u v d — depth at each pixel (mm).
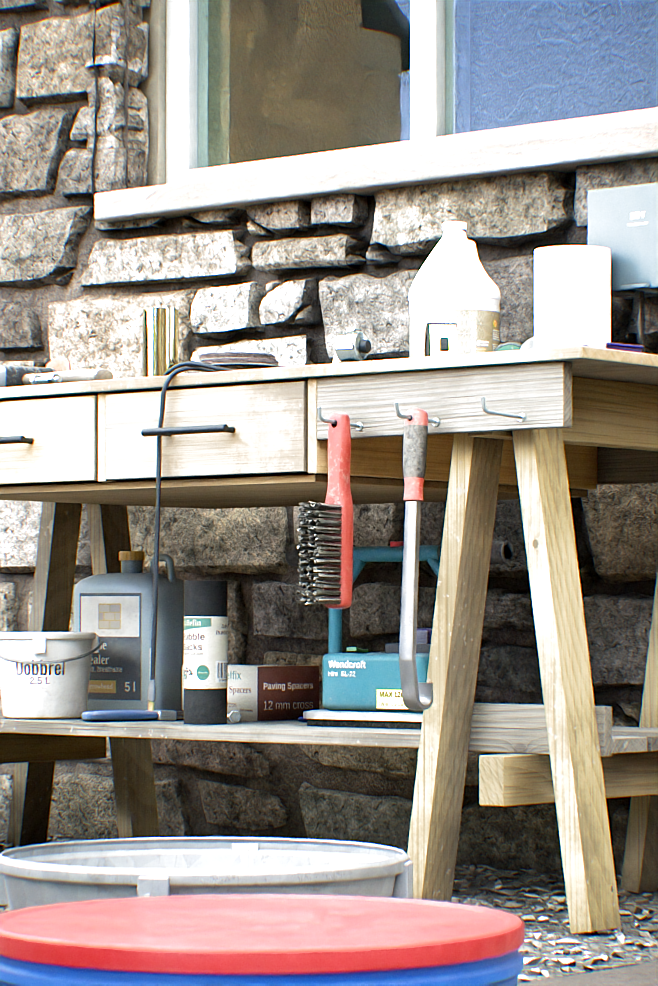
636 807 4617
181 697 5098
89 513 5418
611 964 3661
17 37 5940
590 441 4270
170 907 1658
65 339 5791
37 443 4640
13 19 5959
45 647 4887
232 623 5487
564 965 3627
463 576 4172
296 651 5398
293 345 5418
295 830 5386
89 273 5758
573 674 4063
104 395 4552
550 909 4376
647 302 4895
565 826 4030
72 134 5785
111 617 5081
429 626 5182
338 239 5338
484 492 4185
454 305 4853
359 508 5297
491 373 4066
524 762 4132
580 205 4988
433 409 4131
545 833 5018
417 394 4150
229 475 4490
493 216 5118
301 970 1437
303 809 5354
